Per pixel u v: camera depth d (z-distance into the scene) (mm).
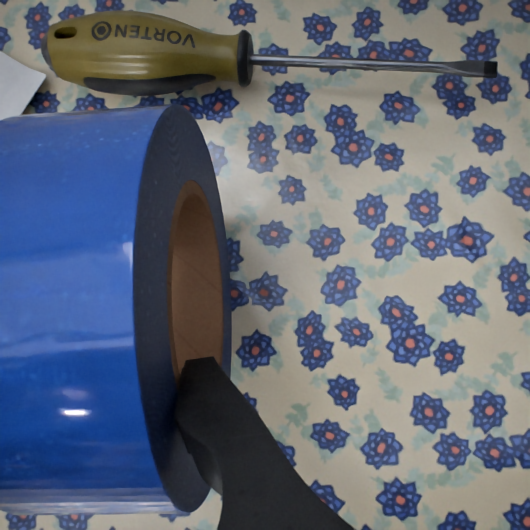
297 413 214
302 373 215
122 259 92
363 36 232
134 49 202
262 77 234
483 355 211
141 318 94
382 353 214
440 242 218
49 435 96
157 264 107
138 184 97
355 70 230
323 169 226
